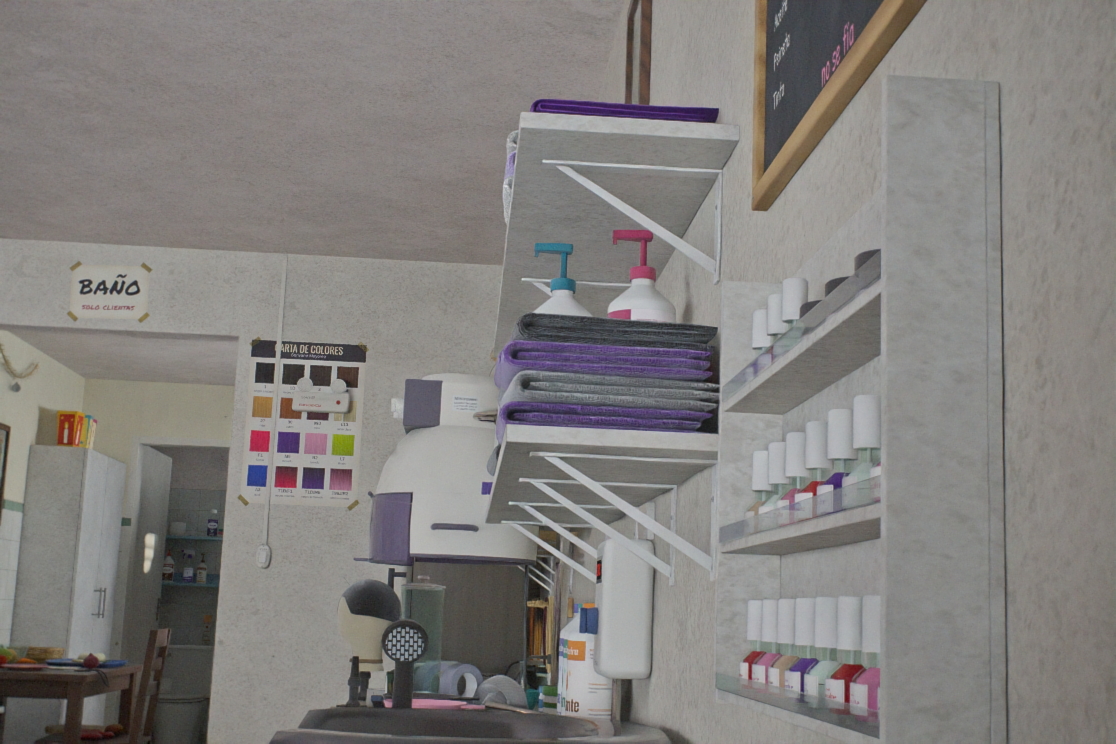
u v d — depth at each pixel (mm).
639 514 1584
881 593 733
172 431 8636
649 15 2493
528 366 1536
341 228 4974
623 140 1579
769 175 1315
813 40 1198
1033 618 695
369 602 4455
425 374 5328
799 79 1245
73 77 3624
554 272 2202
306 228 4992
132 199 4715
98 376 8550
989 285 756
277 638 5135
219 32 3300
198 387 8690
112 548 8267
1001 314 754
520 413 1536
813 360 976
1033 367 711
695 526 1741
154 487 9169
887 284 753
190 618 10304
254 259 5355
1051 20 710
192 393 8682
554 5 3081
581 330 1555
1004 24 775
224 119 3895
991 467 740
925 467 738
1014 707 714
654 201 1805
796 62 1261
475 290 5394
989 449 742
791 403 1171
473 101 3682
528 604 4238
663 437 1504
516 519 2740
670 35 2227
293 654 5129
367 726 1909
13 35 3366
